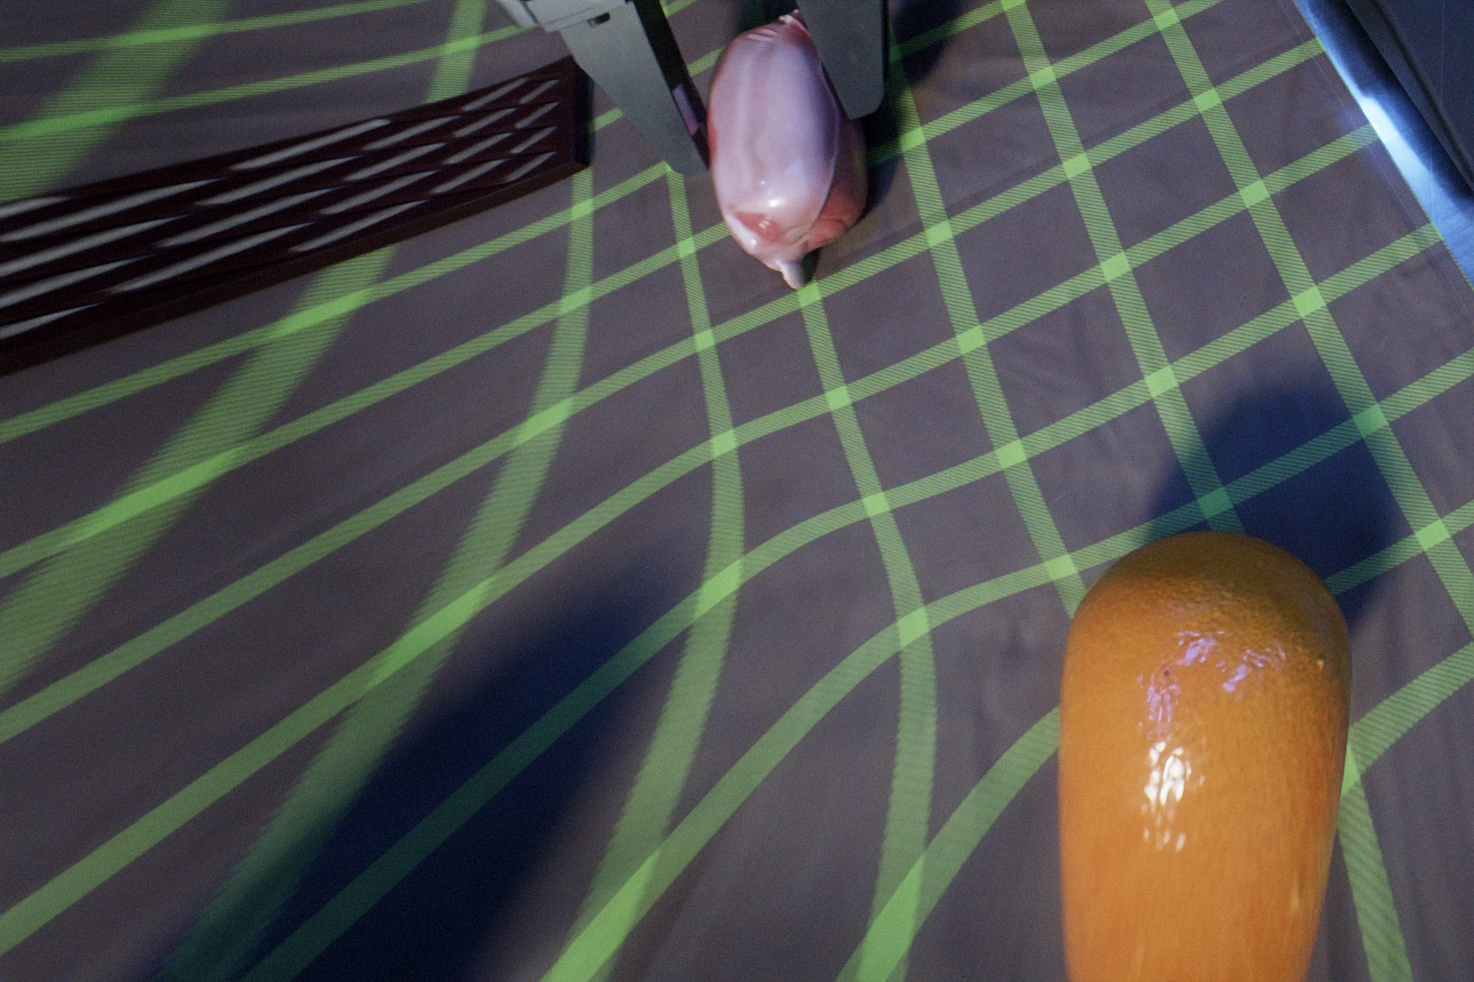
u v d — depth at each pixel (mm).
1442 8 277
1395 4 278
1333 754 159
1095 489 242
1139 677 155
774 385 263
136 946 232
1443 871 192
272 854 232
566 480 253
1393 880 192
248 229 307
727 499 242
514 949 215
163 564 265
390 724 236
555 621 237
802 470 246
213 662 251
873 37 285
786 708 217
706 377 264
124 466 280
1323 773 155
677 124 269
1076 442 250
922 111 315
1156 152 298
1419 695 202
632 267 288
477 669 236
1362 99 303
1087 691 159
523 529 249
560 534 246
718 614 228
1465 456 238
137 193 318
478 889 220
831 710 215
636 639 230
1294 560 191
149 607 261
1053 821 200
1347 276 270
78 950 234
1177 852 144
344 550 257
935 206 295
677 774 217
